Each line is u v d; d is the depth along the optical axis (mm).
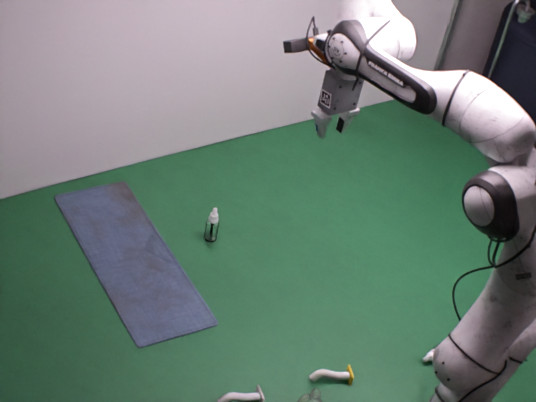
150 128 2382
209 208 2334
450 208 2522
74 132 2232
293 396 1889
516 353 1595
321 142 2667
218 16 2274
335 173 2555
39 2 1928
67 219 2197
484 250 2398
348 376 1936
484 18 3066
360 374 1970
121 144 2355
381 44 1582
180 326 1986
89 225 2195
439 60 2936
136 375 1858
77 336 1912
